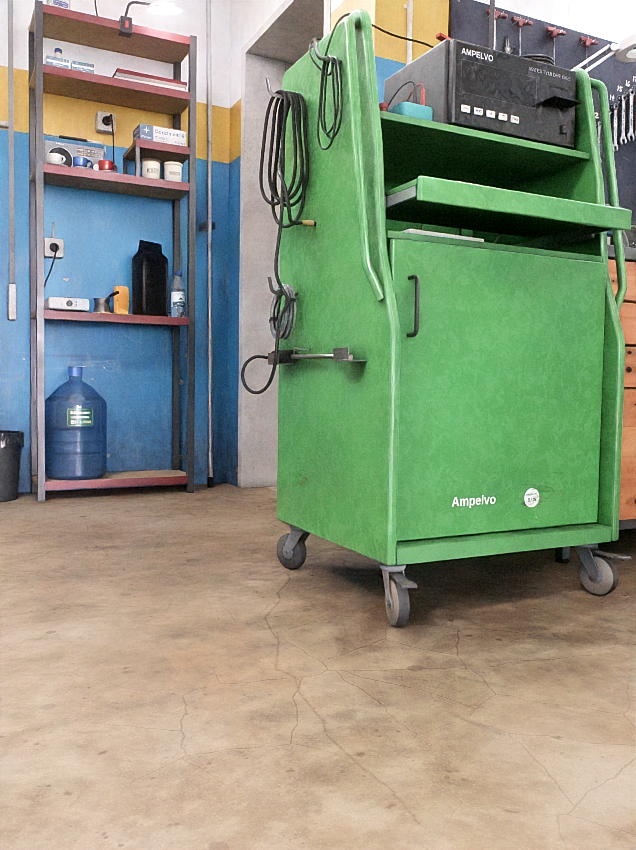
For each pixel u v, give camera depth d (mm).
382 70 2501
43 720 1126
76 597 1765
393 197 1581
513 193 1596
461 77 1744
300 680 1291
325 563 2135
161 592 1817
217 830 856
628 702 1221
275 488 3638
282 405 2016
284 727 1114
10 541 2363
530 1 2760
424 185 1495
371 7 2496
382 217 1573
